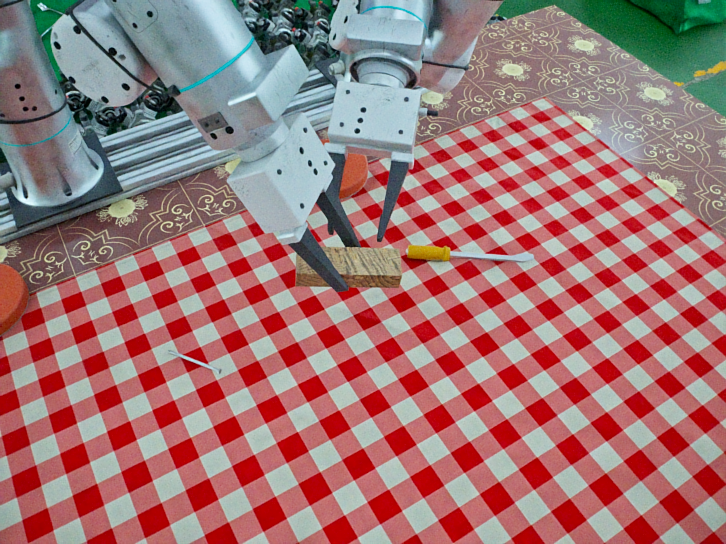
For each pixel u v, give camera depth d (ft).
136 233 3.411
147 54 1.818
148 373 2.850
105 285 3.173
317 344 2.967
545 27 4.906
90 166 3.451
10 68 2.784
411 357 2.929
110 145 3.742
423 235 3.430
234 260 3.293
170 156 3.787
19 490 2.487
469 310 3.109
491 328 3.041
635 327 3.057
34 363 2.871
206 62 1.804
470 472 2.576
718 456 2.628
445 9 2.839
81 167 3.382
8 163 3.593
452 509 2.476
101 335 2.977
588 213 3.562
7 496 2.470
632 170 3.811
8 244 3.346
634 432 2.698
